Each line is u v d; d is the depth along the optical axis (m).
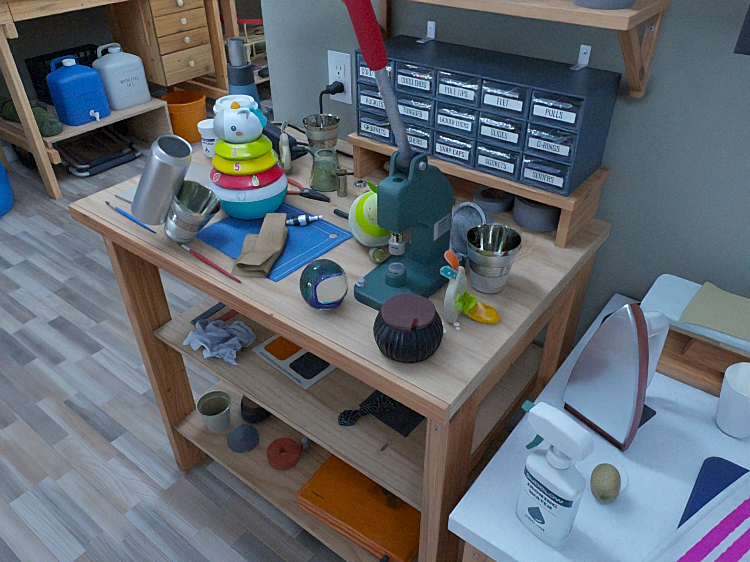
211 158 1.402
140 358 2.161
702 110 0.967
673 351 1.038
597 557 0.756
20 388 2.045
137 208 1.040
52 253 2.740
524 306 0.933
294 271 1.018
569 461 0.695
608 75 0.999
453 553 1.139
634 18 0.805
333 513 1.364
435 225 0.948
